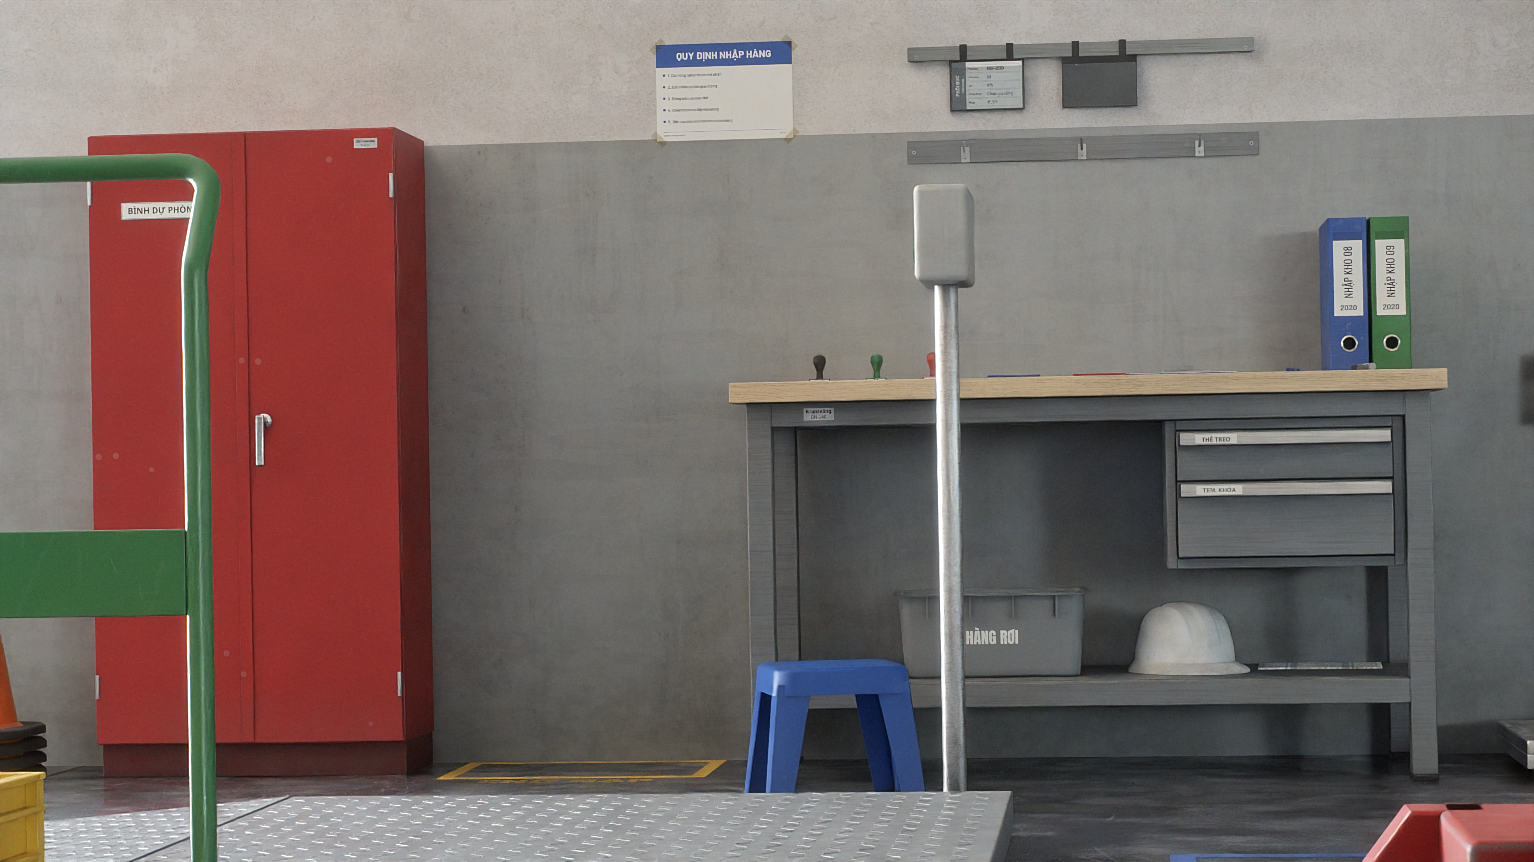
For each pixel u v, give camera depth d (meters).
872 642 7.320
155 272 7.150
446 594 7.418
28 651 7.515
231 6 7.481
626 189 7.385
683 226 7.372
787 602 7.239
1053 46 7.270
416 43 7.437
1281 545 6.627
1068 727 7.274
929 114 7.318
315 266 7.114
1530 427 7.179
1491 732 7.181
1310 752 7.220
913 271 7.318
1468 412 7.192
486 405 7.413
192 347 3.105
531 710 7.396
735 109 7.361
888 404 6.711
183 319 3.111
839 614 7.328
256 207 7.129
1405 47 7.214
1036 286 7.290
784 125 7.350
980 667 6.838
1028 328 7.291
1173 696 6.647
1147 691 6.653
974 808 5.263
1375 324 6.886
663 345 7.374
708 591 7.358
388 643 7.090
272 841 4.965
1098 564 7.271
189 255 3.113
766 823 5.095
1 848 2.684
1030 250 7.292
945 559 5.658
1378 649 7.207
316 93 7.459
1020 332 7.293
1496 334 7.188
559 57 7.404
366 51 7.449
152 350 7.149
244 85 7.476
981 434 7.300
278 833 5.076
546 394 7.399
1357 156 7.222
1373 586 7.210
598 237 7.391
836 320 7.335
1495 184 7.191
